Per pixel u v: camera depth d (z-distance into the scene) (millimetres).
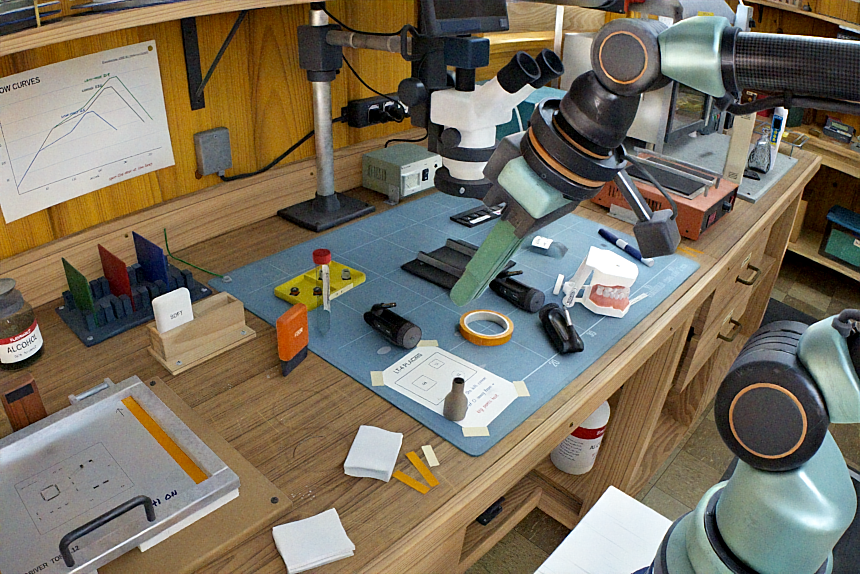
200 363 788
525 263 949
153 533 520
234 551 547
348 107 1177
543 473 1568
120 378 774
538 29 1566
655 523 599
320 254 740
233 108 1029
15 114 806
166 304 756
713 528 365
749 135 1158
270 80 1047
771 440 298
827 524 285
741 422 311
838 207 2410
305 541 534
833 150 2073
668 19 1892
